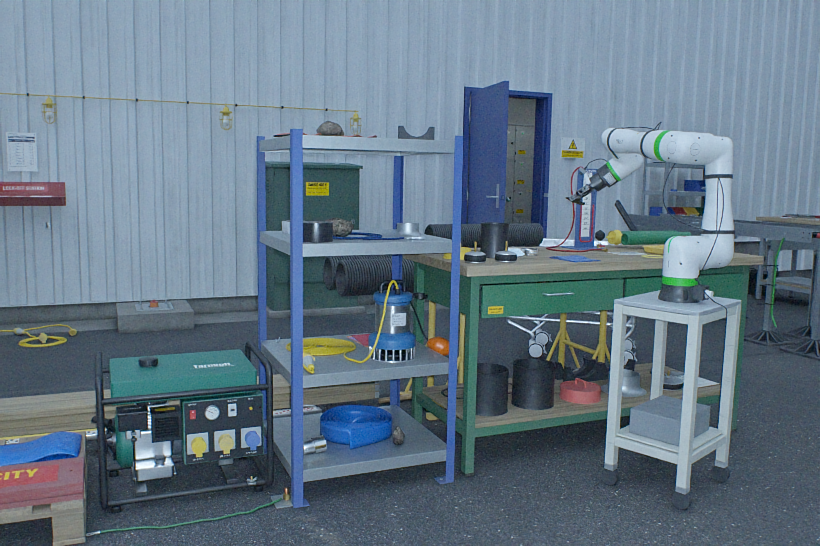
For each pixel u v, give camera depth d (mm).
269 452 2769
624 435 2891
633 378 3440
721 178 2848
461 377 3735
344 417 3161
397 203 3355
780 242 5566
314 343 3100
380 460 2806
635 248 3732
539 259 3137
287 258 6199
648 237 3692
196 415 2702
